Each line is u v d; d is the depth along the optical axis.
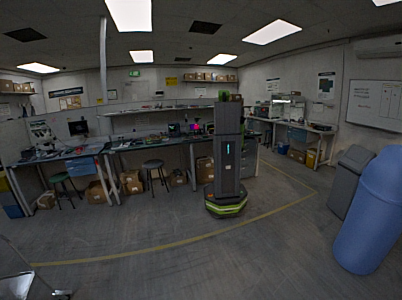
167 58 4.189
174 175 2.348
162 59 4.241
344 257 0.973
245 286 0.945
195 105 2.269
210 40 2.981
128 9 1.489
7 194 1.057
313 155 2.804
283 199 2.000
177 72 5.114
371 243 0.793
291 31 2.324
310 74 3.112
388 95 1.770
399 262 0.841
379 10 1.149
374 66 1.873
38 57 1.993
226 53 3.983
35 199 1.433
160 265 1.088
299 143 3.762
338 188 1.594
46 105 3.500
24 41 1.301
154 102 2.168
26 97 2.629
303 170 2.833
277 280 0.971
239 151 1.514
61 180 1.452
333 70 2.591
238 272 1.062
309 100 3.285
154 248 1.248
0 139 0.962
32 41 1.394
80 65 3.320
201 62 4.973
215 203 1.593
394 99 1.697
